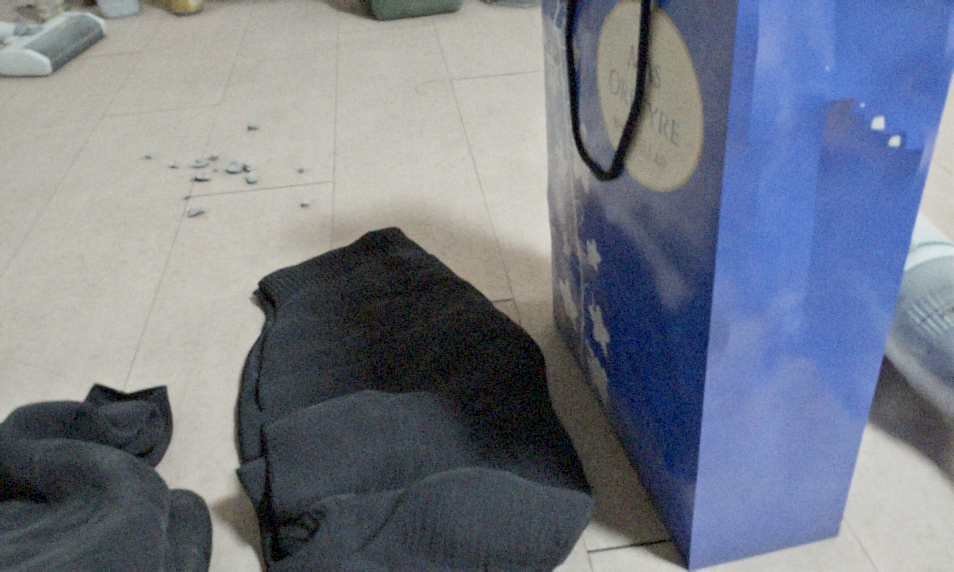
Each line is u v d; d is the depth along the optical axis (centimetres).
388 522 53.0
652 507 61.6
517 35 154.5
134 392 71.4
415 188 106.2
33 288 92.0
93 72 151.8
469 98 130.3
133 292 90.1
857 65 40.3
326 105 131.5
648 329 52.6
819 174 43.4
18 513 59.6
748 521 55.6
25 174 116.9
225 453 69.0
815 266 45.8
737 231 42.9
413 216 100.2
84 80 148.4
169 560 56.0
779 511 55.7
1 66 150.7
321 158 115.4
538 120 121.6
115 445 64.6
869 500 61.0
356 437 59.4
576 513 53.5
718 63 39.2
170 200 107.6
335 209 102.9
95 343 82.8
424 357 72.5
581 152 57.0
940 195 96.7
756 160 40.9
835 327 48.0
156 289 90.3
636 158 49.2
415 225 98.4
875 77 40.5
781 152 41.5
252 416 70.4
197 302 87.7
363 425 60.1
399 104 130.0
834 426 52.1
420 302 80.0
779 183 42.5
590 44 53.0
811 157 42.7
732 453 51.3
